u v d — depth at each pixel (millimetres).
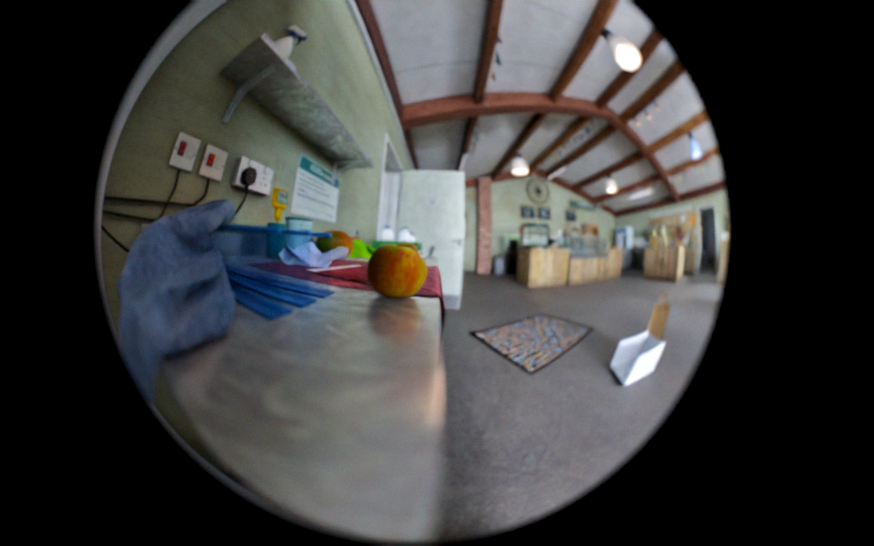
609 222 5529
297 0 227
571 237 3907
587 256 3455
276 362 66
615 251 3338
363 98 1224
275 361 67
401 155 2819
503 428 491
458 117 2428
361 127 1275
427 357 98
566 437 224
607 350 768
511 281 4597
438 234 2720
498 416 597
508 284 4235
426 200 2765
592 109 1921
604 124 2381
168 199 150
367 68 1175
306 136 675
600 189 4894
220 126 275
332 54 689
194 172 228
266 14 166
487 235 6024
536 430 388
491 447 376
